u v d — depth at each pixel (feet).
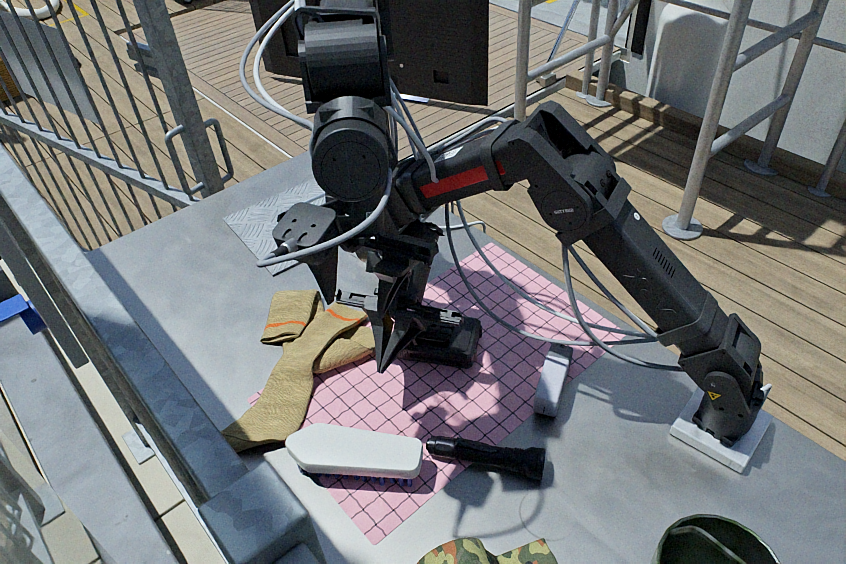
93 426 5.715
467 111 10.001
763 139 10.178
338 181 1.741
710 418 2.527
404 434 2.723
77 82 5.105
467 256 3.532
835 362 6.136
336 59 1.772
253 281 3.477
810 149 9.695
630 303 6.840
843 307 6.638
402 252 2.051
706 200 8.070
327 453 2.503
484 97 9.771
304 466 2.495
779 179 8.292
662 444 2.626
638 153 8.901
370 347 3.036
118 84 11.356
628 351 2.988
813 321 6.522
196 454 1.445
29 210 2.174
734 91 10.159
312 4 9.844
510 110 10.119
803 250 7.295
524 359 2.982
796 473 2.503
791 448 2.582
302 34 1.873
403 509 2.478
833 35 8.725
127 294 3.456
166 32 3.924
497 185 2.311
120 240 3.801
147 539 4.924
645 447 2.620
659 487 2.491
